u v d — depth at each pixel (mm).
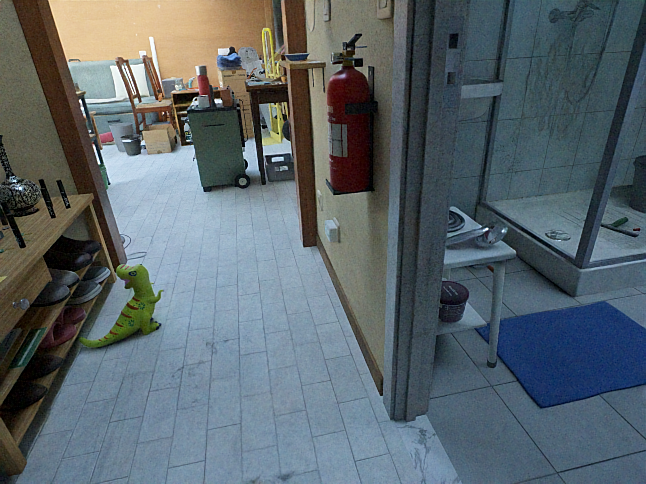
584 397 1232
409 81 774
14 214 1592
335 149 1022
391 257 987
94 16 5254
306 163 2019
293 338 1549
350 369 1392
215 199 2981
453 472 1049
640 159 2280
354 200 1321
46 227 1478
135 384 1372
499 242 1222
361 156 1025
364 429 1176
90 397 1329
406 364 1101
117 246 2043
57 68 1631
